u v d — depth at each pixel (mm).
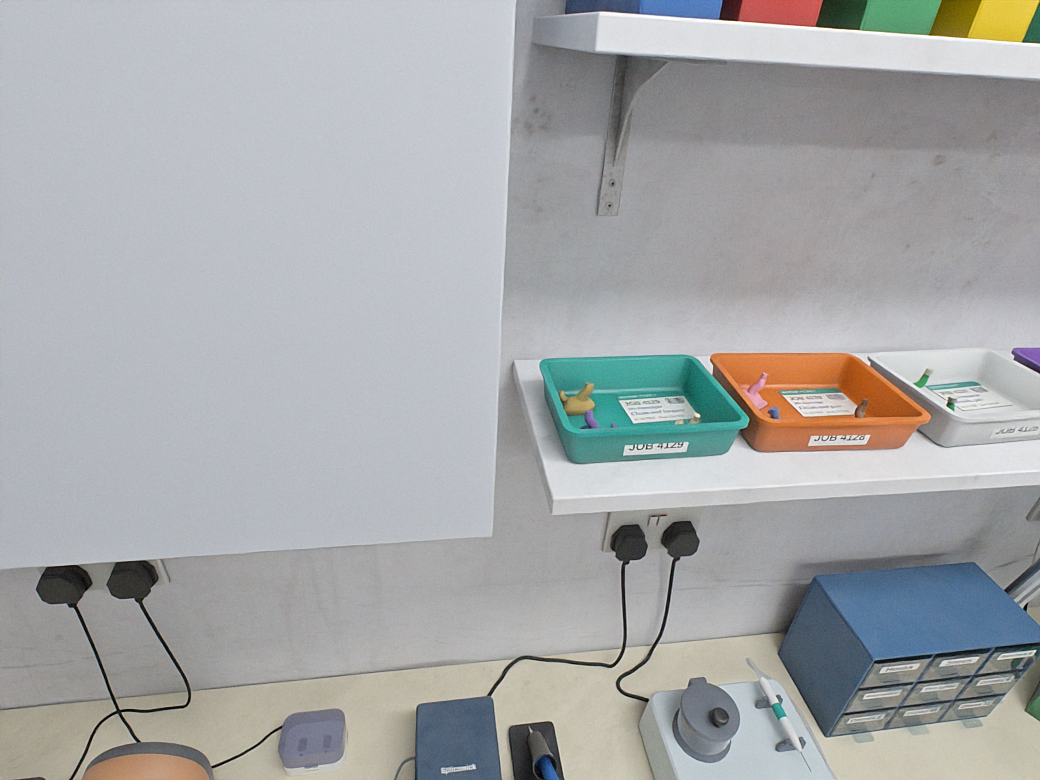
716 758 782
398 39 246
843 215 649
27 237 266
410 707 907
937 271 706
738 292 681
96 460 332
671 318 687
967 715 941
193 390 318
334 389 330
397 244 292
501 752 858
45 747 829
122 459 334
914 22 360
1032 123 624
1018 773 874
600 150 574
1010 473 549
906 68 360
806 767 783
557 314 662
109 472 337
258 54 242
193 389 317
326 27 240
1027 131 628
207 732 858
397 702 912
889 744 900
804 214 641
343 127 261
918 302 726
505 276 629
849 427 540
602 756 861
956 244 690
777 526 912
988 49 361
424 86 257
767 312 701
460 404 348
